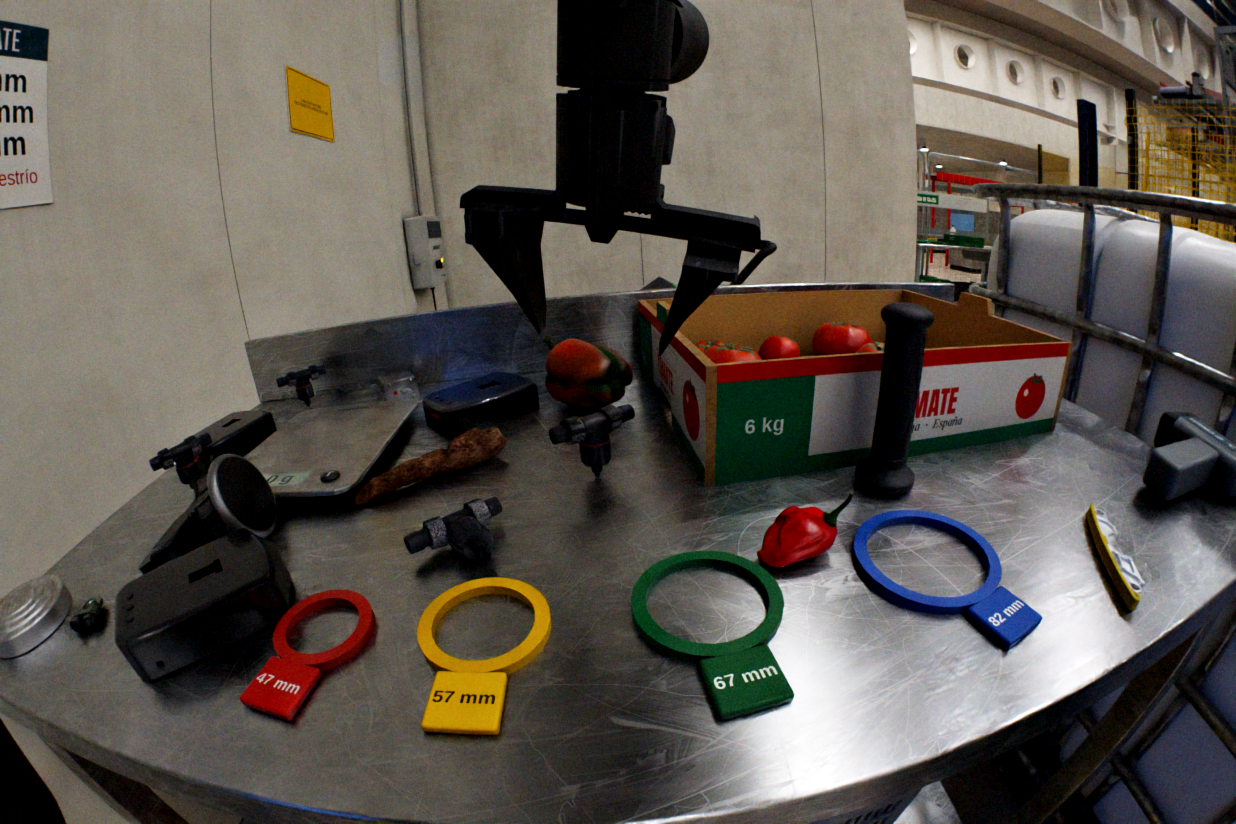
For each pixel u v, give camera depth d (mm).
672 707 197
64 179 442
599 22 177
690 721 189
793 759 163
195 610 216
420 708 202
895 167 2532
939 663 189
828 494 341
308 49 1142
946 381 352
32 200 388
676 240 2716
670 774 166
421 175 2348
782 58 2294
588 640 240
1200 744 272
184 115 697
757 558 287
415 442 494
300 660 220
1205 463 221
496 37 2231
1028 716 147
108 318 576
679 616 250
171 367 737
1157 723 362
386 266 1880
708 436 355
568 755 178
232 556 264
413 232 2093
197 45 679
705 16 2203
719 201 2631
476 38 2226
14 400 392
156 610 212
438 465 408
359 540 335
